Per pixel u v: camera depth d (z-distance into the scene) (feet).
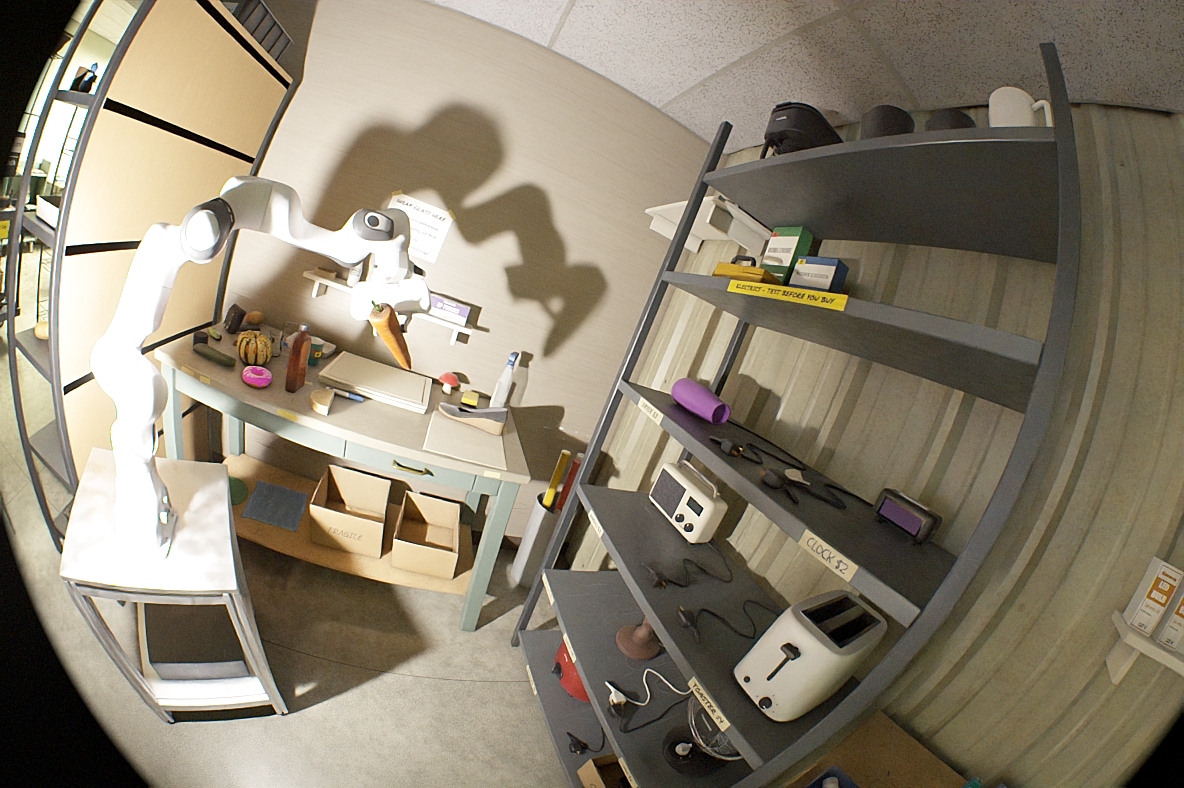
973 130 1.155
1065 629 0.745
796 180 2.582
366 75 3.286
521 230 4.850
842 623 1.556
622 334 5.880
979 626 1.266
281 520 3.049
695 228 5.192
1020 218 1.367
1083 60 0.734
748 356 4.223
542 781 2.001
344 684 2.055
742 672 1.588
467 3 3.303
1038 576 1.114
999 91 1.245
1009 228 1.520
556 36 3.875
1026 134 0.889
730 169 3.014
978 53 1.551
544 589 5.307
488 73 4.019
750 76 3.580
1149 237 0.737
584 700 2.987
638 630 2.984
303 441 2.608
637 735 1.911
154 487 0.882
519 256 4.931
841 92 3.118
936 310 2.423
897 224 2.386
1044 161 0.901
